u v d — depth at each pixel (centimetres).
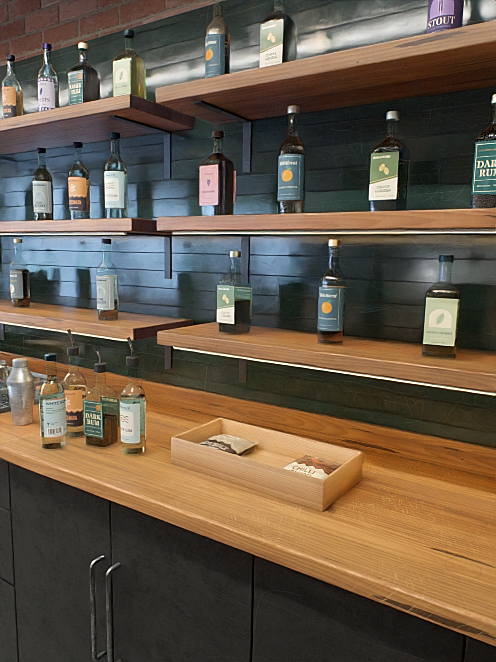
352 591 97.9
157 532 128.5
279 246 168.5
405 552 104.5
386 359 123.7
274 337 152.9
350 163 152.9
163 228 154.4
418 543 107.9
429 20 119.7
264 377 177.2
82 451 153.6
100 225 168.4
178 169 186.9
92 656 141.0
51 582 155.0
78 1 205.4
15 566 164.5
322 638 106.2
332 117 154.2
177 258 191.8
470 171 135.9
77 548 146.4
